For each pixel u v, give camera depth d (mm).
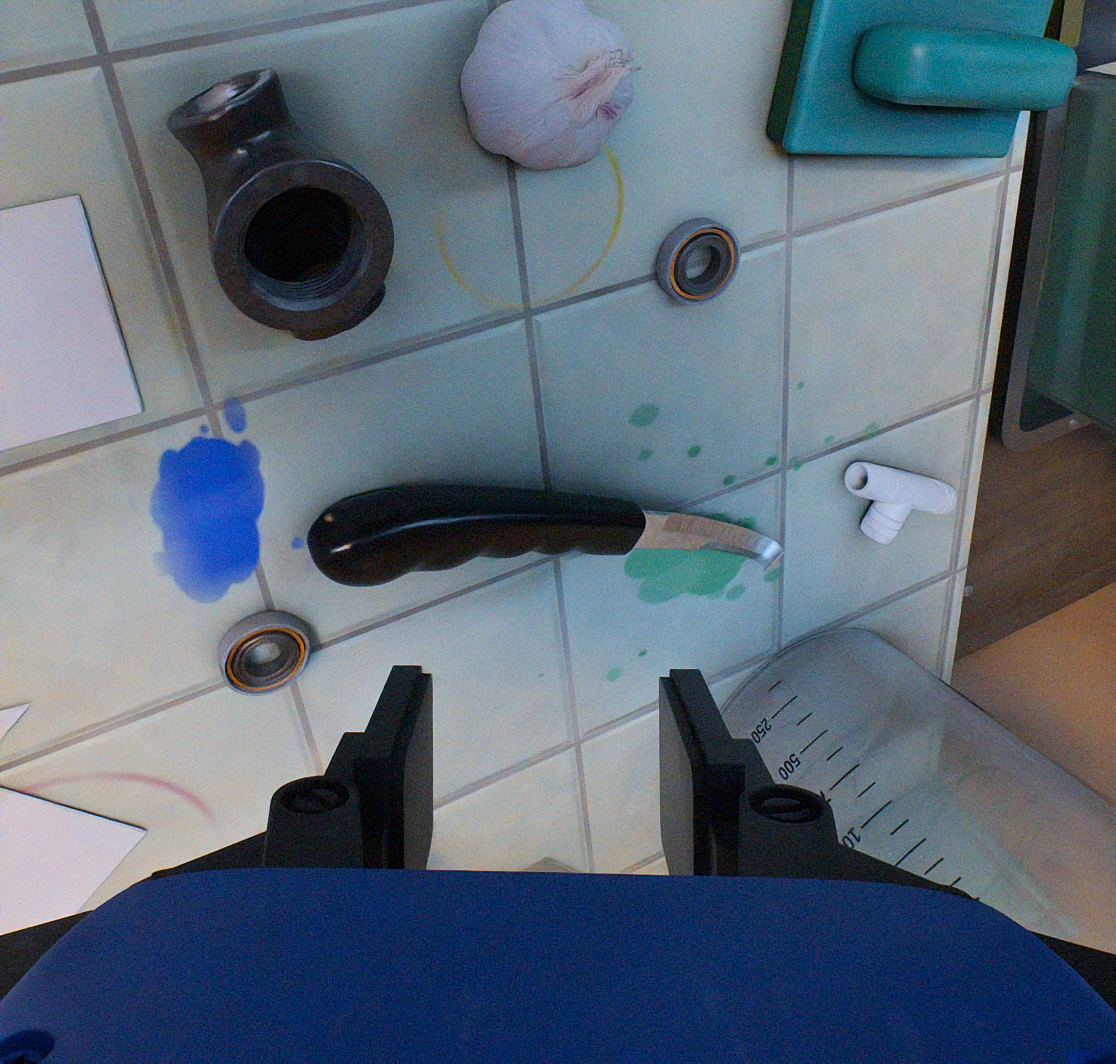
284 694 342
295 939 84
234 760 345
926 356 405
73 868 333
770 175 335
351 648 345
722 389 366
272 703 341
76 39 236
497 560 356
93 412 272
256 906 90
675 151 316
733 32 307
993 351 421
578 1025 71
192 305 273
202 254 269
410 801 141
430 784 166
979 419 436
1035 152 433
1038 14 329
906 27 286
